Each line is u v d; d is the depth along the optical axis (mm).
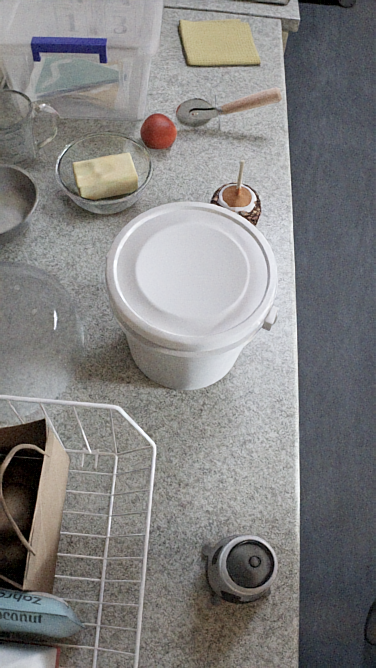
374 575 1534
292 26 1249
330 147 2288
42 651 531
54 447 622
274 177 990
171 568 687
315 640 1447
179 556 694
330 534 1583
